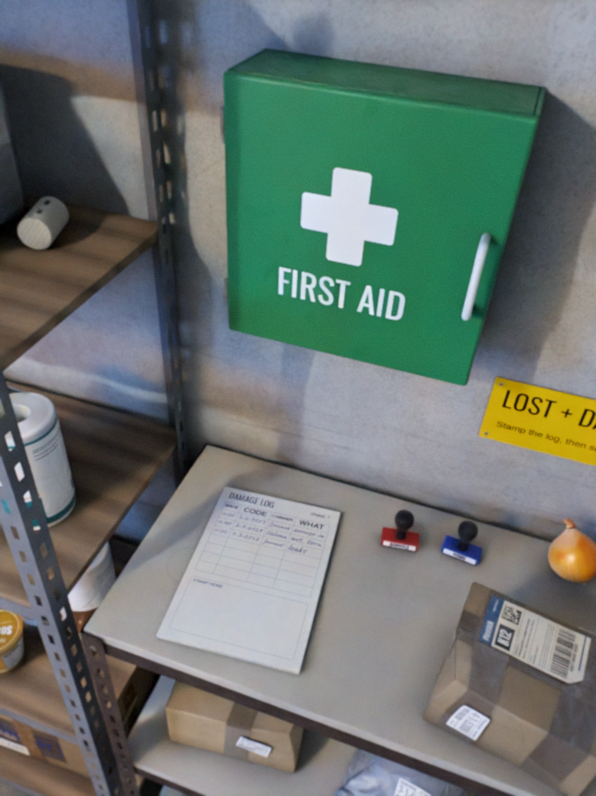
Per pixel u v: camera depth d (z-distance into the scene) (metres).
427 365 0.864
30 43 0.919
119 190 1.014
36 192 1.067
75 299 0.817
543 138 0.780
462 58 0.758
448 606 1.013
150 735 1.247
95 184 1.021
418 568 1.064
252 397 1.181
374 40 0.776
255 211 0.813
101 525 1.071
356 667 0.929
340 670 0.924
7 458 0.760
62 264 0.879
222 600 0.991
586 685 0.813
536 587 1.049
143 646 0.936
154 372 1.225
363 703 0.890
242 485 1.182
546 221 0.834
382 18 0.760
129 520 1.544
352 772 1.210
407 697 0.900
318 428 1.174
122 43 0.877
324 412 1.146
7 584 0.979
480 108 0.669
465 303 0.758
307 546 1.077
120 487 1.136
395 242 0.777
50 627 0.975
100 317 1.186
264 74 0.727
